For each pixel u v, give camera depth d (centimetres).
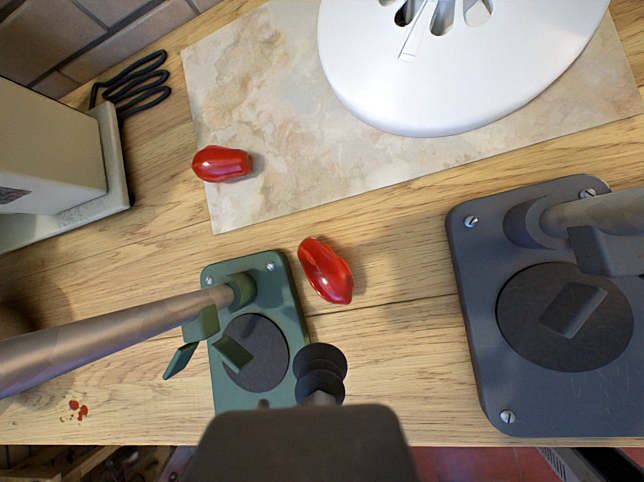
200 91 30.9
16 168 23.9
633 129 19.0
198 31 31.7
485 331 19.9
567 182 18.7
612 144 19.3
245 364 18.2
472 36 18.1
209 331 19.2
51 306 38.6
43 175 25.8
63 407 37.0
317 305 25.9
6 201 27.9
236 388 26.4
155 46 33.8
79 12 29.1
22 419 39.8
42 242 39.7
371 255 24.5
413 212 23.5
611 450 54.7
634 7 19.2
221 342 18.9
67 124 29.2
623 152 19.1
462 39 18.3
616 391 17.5
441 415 22.2
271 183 27.6
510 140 21.1
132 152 34.5
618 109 19.0
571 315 12.7
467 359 21.8
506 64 18.5
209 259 30.1
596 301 12.3
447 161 22.4
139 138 34.2
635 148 18.9
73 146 29.2
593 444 19.1
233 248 29.2
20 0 27.2
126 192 32.4
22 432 39.7
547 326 13.7
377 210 24.4
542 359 18.5
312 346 9.5
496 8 17.4
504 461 93.2
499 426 19.4
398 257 23.7
